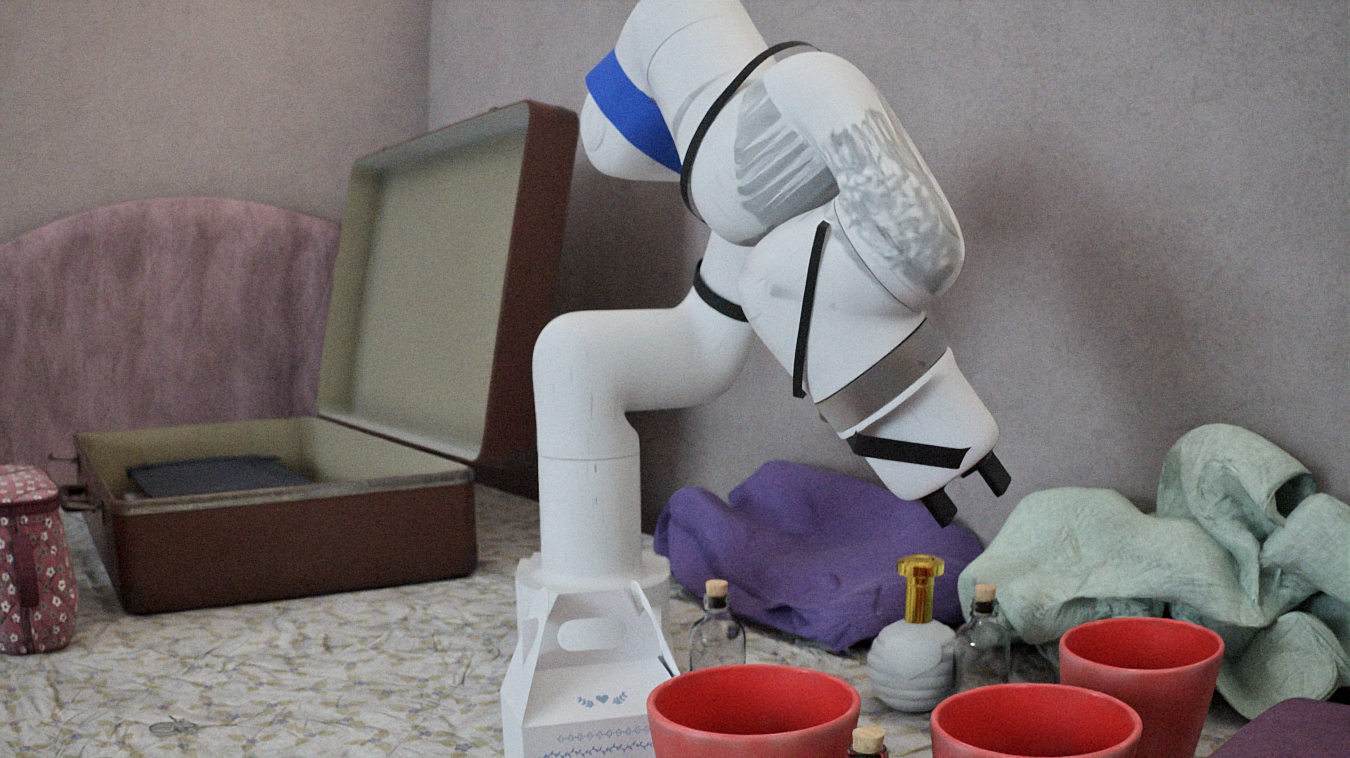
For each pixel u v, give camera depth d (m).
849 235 0.563
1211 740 0.672
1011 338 1.018
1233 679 0.730
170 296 1.658
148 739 0.691
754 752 0.511
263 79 1.793
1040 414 0.997
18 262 1.491
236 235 1.720
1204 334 0.851
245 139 1.785
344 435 1.546
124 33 1.626
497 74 1.773
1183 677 0.561
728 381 0.914
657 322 0.889
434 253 1.510
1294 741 0.482
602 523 0.864
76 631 0.915
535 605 0.643
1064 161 0.953
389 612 1.046
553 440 0.864
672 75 0.668
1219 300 0.837
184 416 1.686
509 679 0.649
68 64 1.570
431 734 0.746
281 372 1.786
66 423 1.562
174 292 1.662
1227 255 0.827
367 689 0.837
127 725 0.710
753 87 0.626
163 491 1.292
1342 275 0.740
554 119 1.204
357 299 1.713
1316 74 0.736
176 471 1.457
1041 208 0.979
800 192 0.624
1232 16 0.793
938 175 1.074
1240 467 0.719
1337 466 0.753
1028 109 0.979
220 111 1.752
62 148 1.582
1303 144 0.756
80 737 0.675
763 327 0.595
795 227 0.587
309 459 1.678
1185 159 0.851
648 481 1.500
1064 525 0.847
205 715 0.749
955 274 0.571
